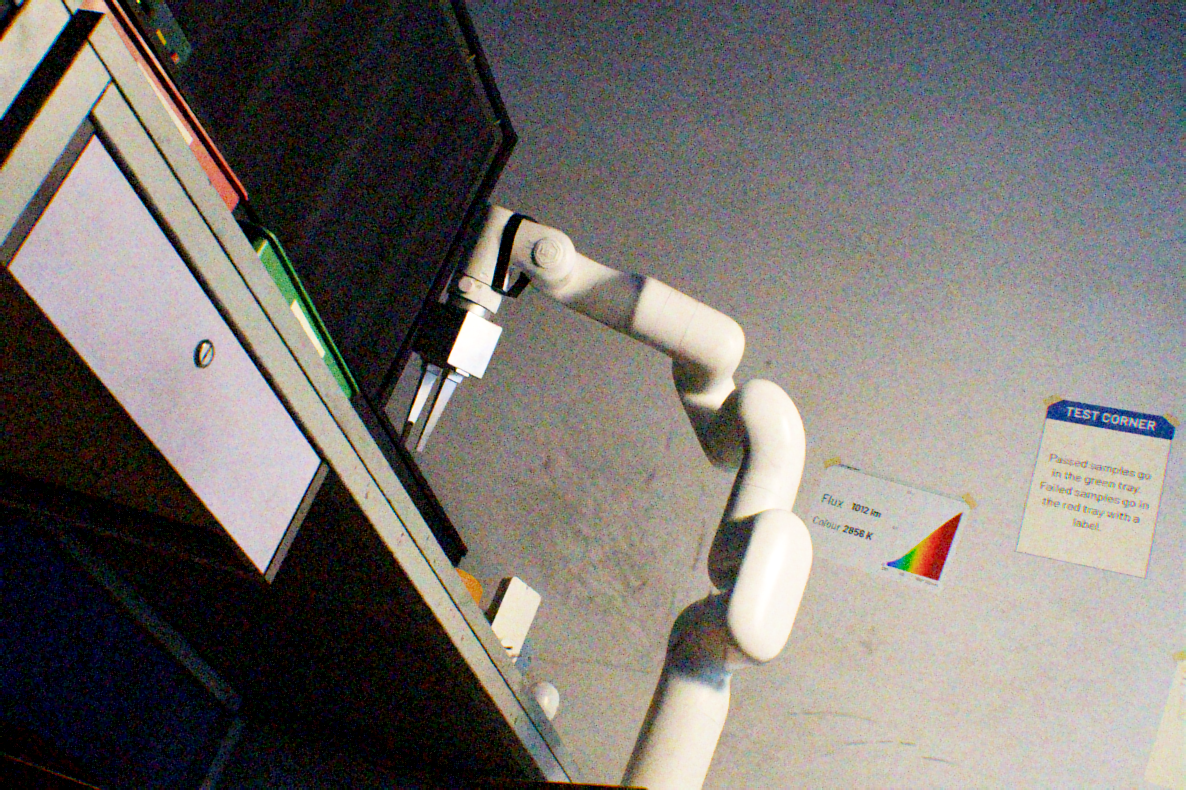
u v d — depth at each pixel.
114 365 1.249
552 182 3.280
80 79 1.147
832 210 3.064
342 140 2.703
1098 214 2.910
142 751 2.789
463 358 2.117
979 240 2.943
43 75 1.135
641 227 3.157
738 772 2.507
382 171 2.855
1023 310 2.839
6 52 1.079
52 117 1.129
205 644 2.509
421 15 2.873
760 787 2.485
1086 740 2.402
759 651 1.906
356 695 2.400
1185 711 2.388
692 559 2.730
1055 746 2.409
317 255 2.709
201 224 1.305
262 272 1.393
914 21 3.277
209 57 2.361
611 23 3.491
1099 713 2.420
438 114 2.987
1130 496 2.596
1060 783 2.378
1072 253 2.878
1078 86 3.082
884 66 3.231
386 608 1.984
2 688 2.933
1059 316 2.814
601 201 3.219
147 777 2.759
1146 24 3.124
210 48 2.359
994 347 2.812
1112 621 2.492
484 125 3.159
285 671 2.450
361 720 2.518
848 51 3.277
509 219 2.148
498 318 3.120
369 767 2.619
